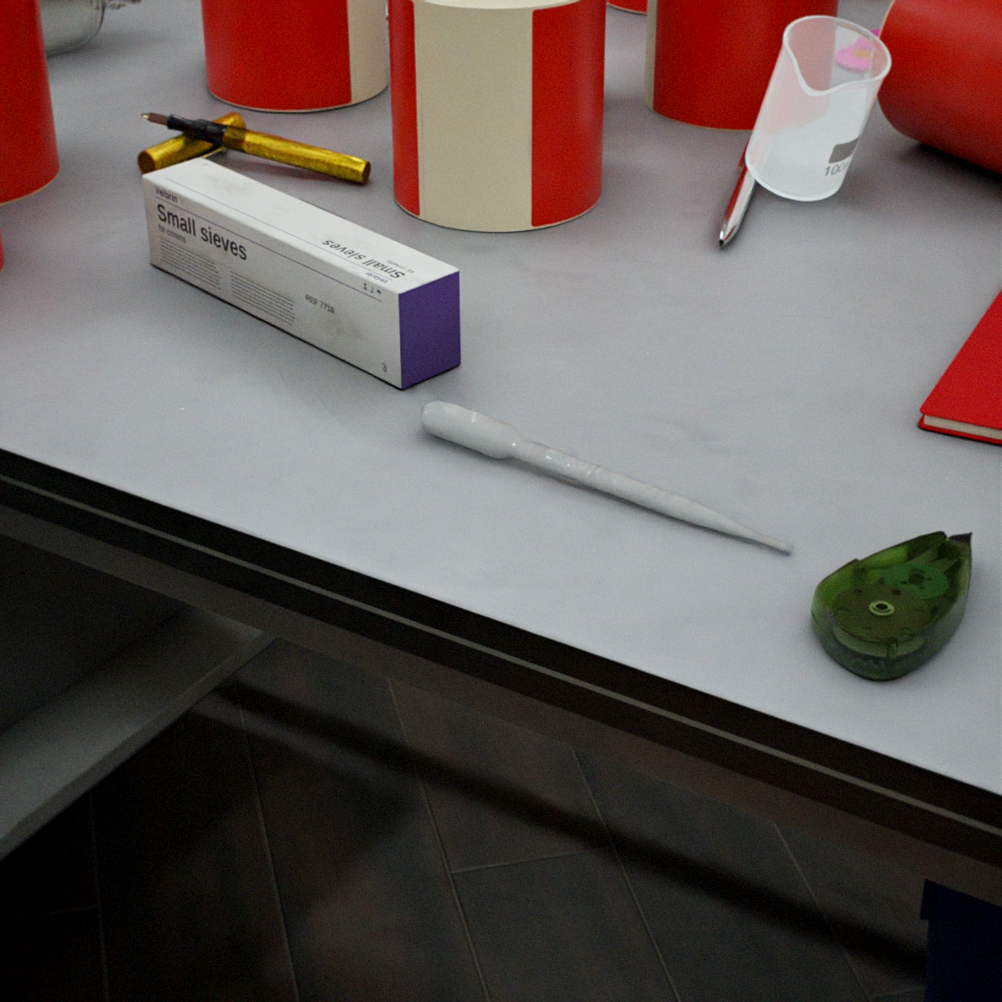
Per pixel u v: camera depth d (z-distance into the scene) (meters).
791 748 0.583
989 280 0.849
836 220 0.908
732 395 0.757
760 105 1.003
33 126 0.928
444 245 0.885
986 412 0.727
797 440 0.726
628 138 1.003
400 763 1.838
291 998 1.577
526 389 0.762
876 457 0.714
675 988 1.585
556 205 0.898
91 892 1.686
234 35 1.024
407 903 1.672
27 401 0.755
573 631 0.618
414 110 0.884
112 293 0.841
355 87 1.044
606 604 0.632
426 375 0.766
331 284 0.769
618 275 0.855
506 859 1.721
